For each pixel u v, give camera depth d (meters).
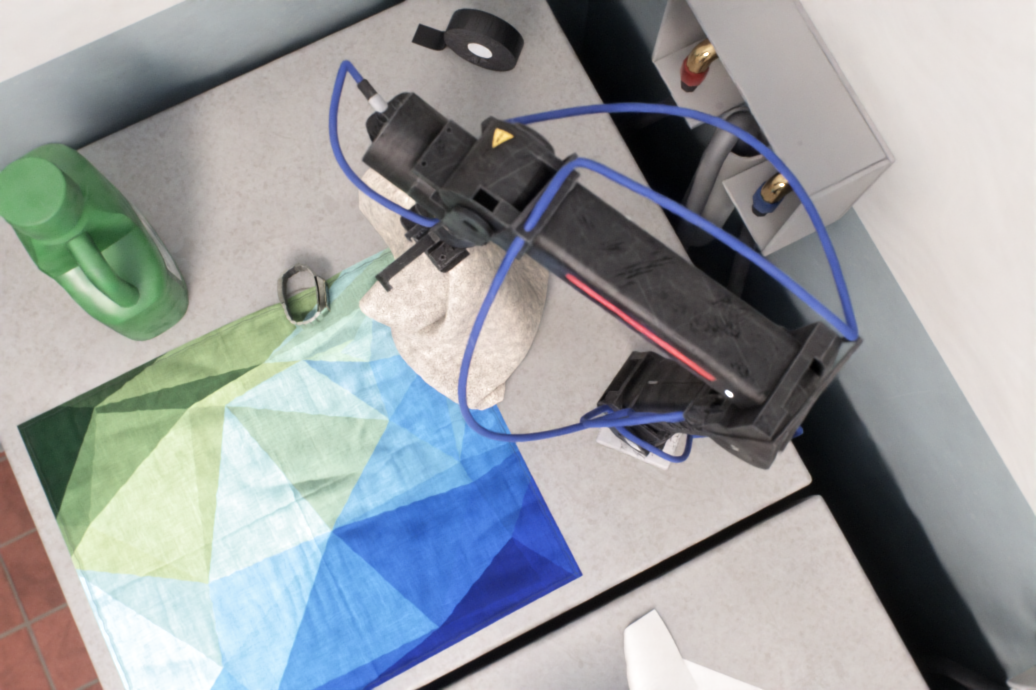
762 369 0.747
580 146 1.264
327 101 1.273
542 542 1.172
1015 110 0.797
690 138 1.476
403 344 1.175
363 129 1.266
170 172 1.254
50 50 1.126
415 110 0.799
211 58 1.281
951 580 1.332
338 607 1.157
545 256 0.753
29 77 1.151
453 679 1.211
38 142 1.271
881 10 0.900
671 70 1.180
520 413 1.201
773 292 1.450
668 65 1.181
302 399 1.201
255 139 1.262
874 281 1.148
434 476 1.186
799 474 1.190
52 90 1.191
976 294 0.967
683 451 1.194
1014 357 0.957
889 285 1.120
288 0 1.246
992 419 1.046
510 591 1.162
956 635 1.403
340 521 1.175
